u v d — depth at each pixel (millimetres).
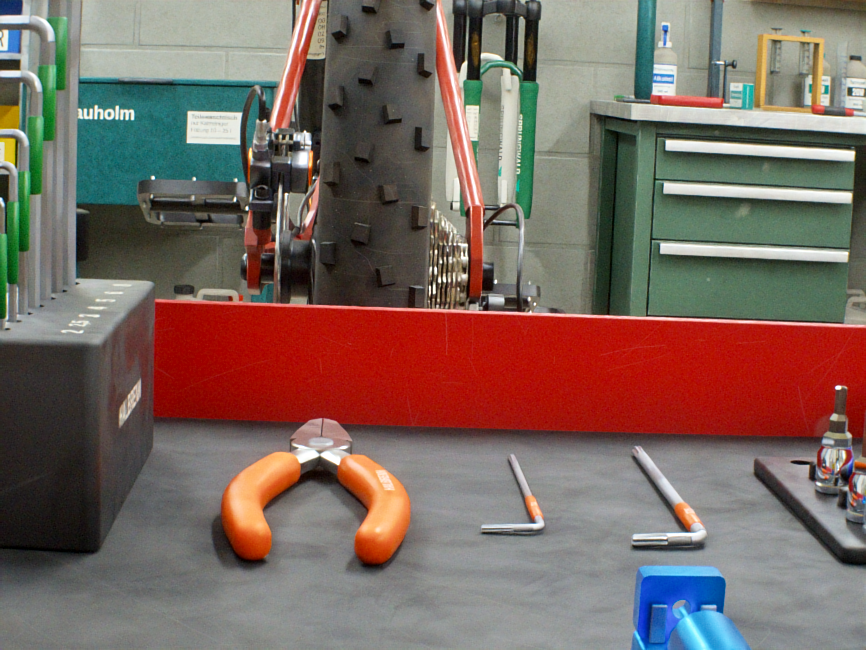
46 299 561
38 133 534
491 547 520
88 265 4472
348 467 576
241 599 456
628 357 700
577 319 697
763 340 702
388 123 829
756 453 670
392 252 825
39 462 484
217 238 4481
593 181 4513
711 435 703
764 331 702
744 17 4466
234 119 3908
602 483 610
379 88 832
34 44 1446
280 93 1301
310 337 692
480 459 641
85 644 410
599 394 702
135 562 484
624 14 4449
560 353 698
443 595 469
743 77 4492
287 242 1163
